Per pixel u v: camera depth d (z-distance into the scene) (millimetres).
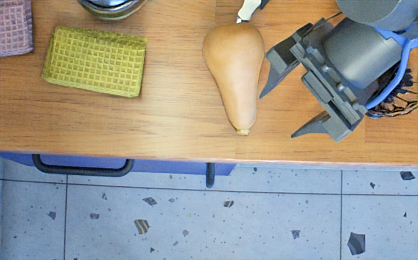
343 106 690
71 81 895
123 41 920
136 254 1746
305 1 983
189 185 1795
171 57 945
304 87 963
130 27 944
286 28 973
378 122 968
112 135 916
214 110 941
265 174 1826
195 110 937
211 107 941
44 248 1715
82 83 897
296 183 1833
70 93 918
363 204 1847
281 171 1833
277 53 689
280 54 693
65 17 934
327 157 951
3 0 904
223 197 1801
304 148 949
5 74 909
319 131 746
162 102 933
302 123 954
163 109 932
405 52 684
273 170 1831
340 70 701
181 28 953
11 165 1738
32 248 1710
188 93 940
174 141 926
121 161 1379
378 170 1868
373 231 1839
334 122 688
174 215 1776
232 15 966
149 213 1768
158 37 947
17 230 1713
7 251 1700
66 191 1748
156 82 936
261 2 965
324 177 1846
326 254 1812
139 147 919
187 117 934
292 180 1833
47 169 1001
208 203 1793
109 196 1761
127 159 1022
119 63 908
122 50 911
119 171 1016
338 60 700
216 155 931
